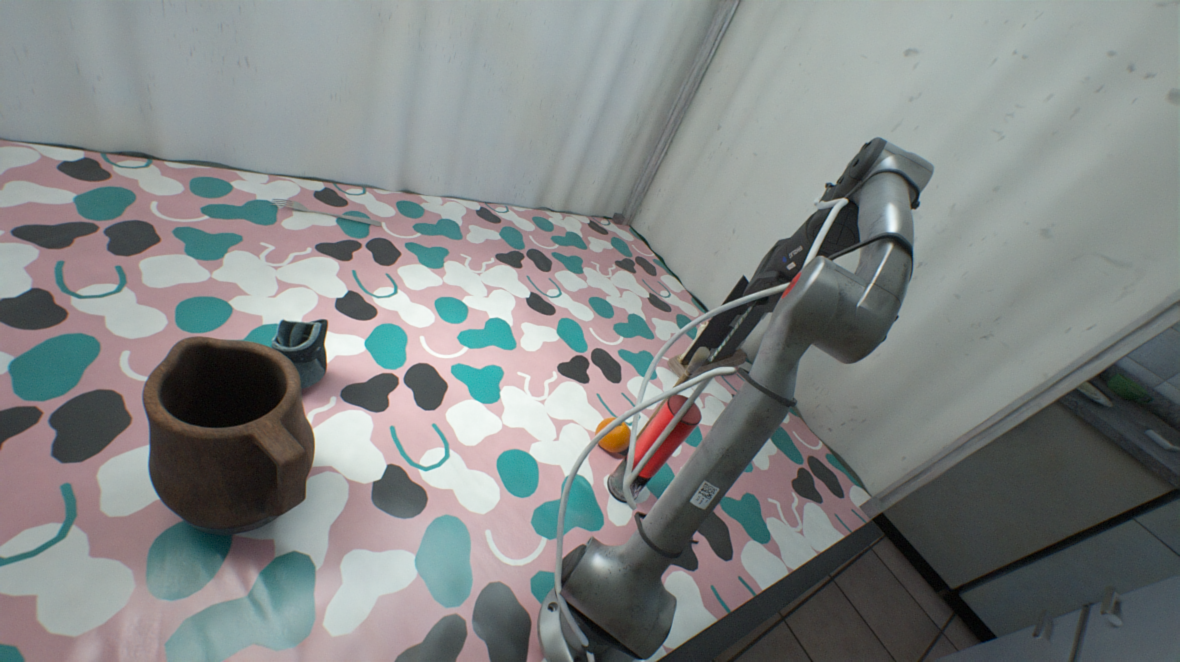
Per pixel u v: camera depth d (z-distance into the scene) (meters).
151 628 0.388
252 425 0.377
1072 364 0.651
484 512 0.578
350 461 0.559
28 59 0.682
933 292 0.818
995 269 0.742
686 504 0.405
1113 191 0.636
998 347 0.754
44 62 0.693
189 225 0.741
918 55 0.816
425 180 1.086
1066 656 1.099
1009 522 1.575
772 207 1.072
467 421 0.670
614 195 1.410
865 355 0.347
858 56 0.899
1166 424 1.626
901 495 0.841
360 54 0.859
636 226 1.462
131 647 0.376
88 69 0.715
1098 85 0.644
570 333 0.926
